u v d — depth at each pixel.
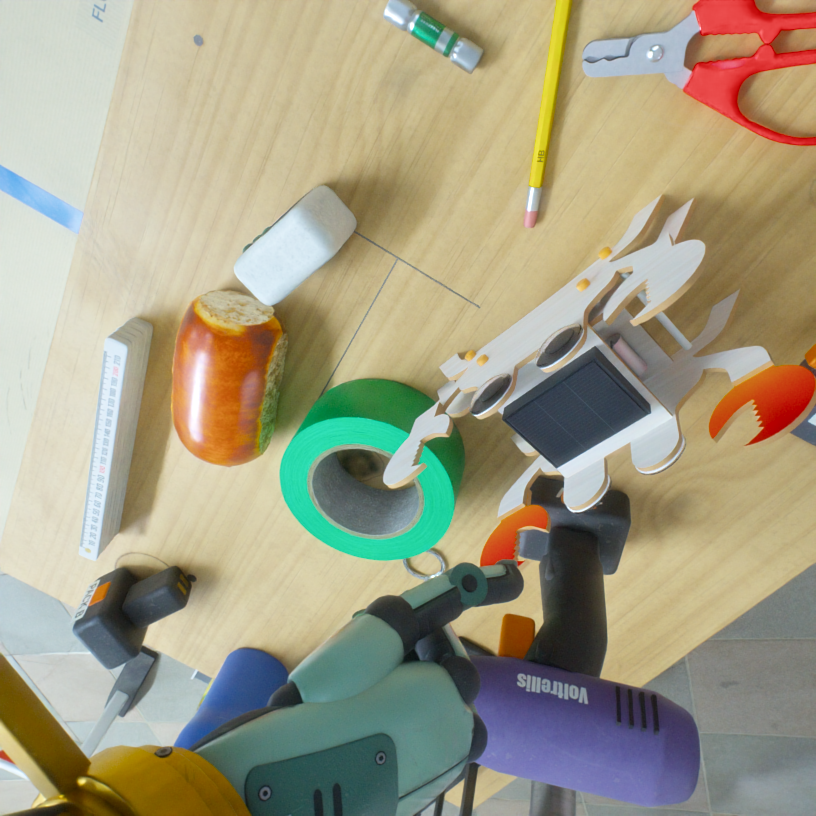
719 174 0.377
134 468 0.589
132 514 0.620
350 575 0.604
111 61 1.184
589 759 0.346
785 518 0.482
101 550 0.612
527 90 0.375
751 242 0.392
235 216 0.449
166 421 0.554
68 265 1.418
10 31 1.195
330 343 0.484
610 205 0.397
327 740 0.183
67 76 1.214
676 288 0.282
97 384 0.548
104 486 0.558
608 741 0.347
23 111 1.265
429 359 0.474
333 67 0.389
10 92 1.251
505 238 0.419
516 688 0.360
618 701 0.357
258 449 0.502
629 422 0.360
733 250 0.397
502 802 2.113
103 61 1.187
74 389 0.556
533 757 0.350
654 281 0.303
